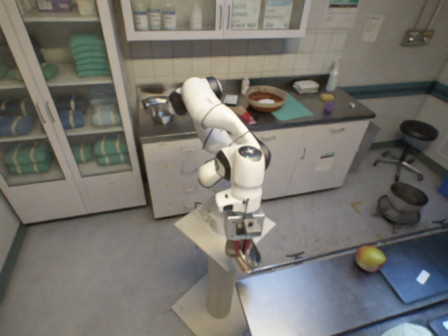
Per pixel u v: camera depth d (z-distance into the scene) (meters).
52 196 2.045
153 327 1.690
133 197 2.265
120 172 2.080
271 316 0.984
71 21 1.417
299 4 1.776
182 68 2.142
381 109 3.016
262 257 2.115
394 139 3.399
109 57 1.564
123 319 1.718
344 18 2.251
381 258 1.053
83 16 1.418
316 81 2.533
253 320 0.971
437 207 2.643
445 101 2.869
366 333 1.011
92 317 1.718
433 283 1.093
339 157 2.391
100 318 1.716
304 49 2.319
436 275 1.122
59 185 2.002
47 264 1.982
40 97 1.597
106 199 2.201
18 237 2.083
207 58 2.147
